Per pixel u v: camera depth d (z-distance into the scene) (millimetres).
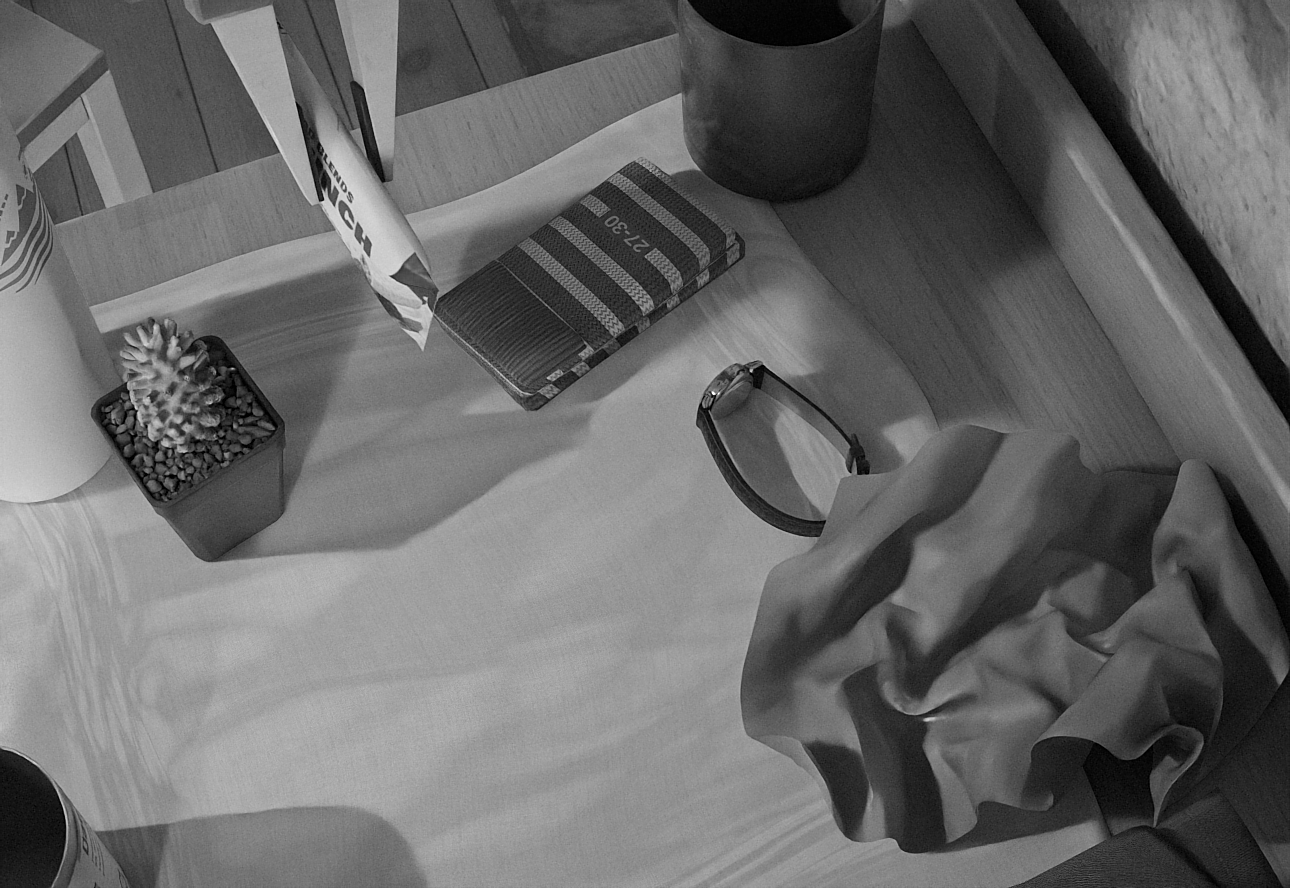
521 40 2049
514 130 834
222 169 1981
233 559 729
